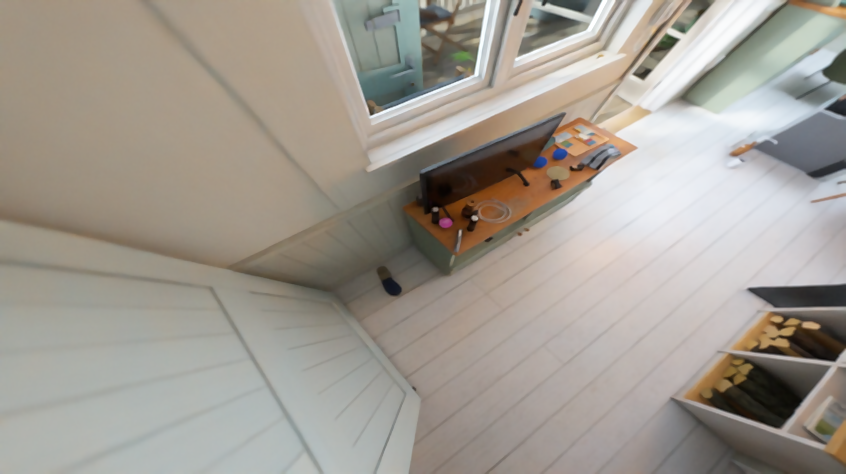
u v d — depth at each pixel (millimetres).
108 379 341
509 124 1090
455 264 1336
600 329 1524
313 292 1298
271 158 594
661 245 1777
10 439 243
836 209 1902
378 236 1328
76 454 269
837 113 1758
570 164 1201
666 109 2439
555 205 1503
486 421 1321
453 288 1676
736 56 2069
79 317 371
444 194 934
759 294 1581
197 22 346
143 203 520
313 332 956
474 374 1420
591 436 1288
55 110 347
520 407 1347
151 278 525
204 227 659
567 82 1000
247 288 801
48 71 316
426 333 1549
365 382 979
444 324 1545
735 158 2144
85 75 335
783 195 1964
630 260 1727
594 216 1891
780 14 1794
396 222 1310
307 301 1157
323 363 835
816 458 875
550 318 1556
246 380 526
